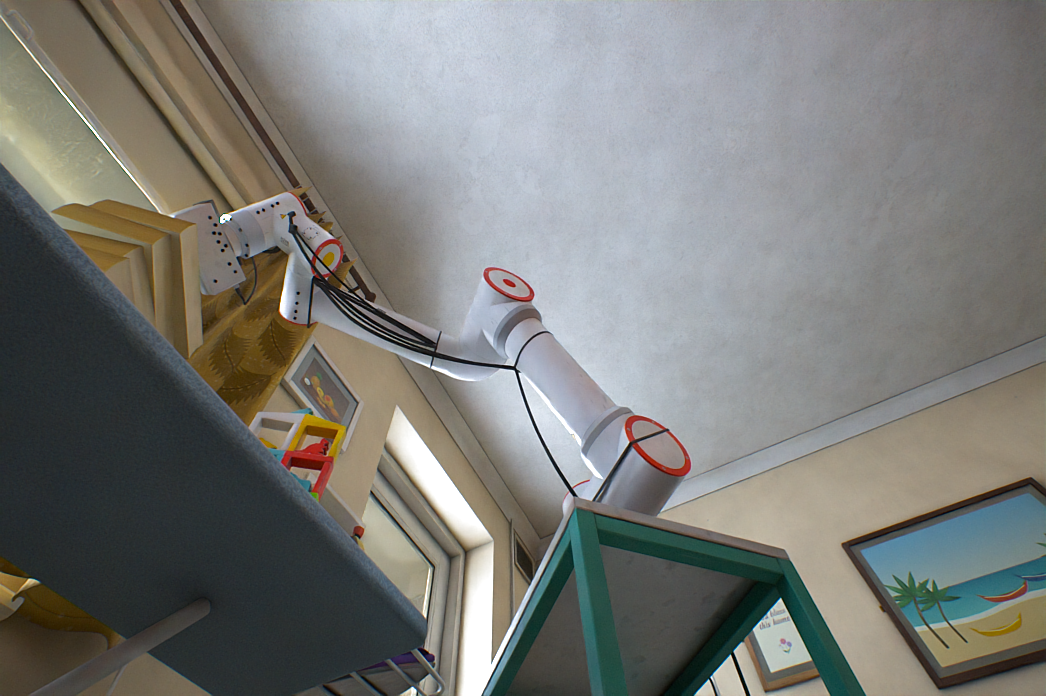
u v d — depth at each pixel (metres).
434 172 1.865
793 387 2.429
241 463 0.514
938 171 1.936
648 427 0.749
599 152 1.853
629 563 0.593
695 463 2.654
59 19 1.210
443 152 1.831
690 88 1.758
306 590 0.620
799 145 1.868
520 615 0.638
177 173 1.394
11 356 0.443
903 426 2.417
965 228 2.057
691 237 2.030
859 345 2.322
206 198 1.469
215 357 1.100
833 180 1.938
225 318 1.134
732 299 2.178
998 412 2.248
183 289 0.623
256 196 1.617
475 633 2.073
